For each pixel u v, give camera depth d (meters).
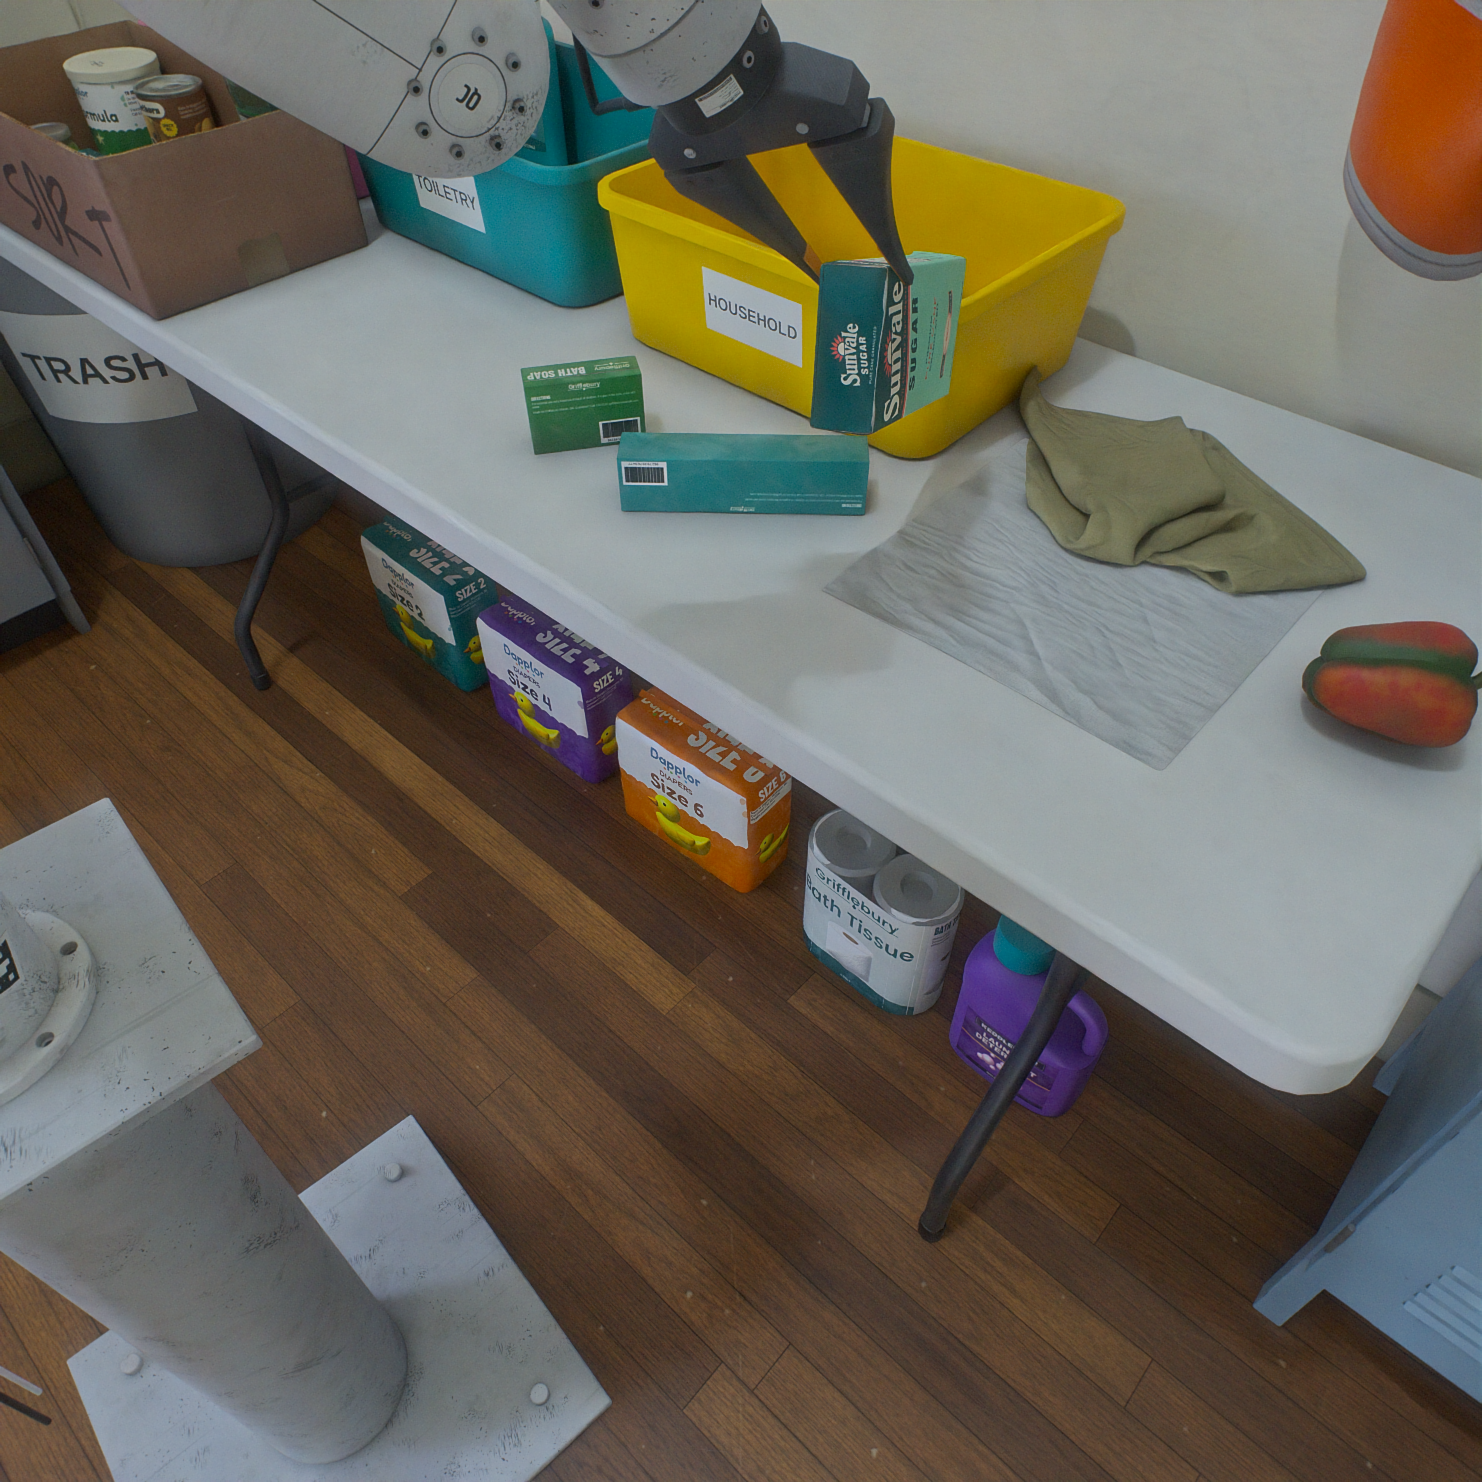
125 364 1.707
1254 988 0.557
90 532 2.097
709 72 0.440
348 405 0.968
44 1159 0.518
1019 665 0.726
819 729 0.687
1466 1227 0.837
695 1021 1.367
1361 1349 1.107
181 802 1.622
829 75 0.470
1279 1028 0.542
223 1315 0.755
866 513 0.850
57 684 1.801
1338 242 0.896
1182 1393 1.081
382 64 0.339
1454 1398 1.077
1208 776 0.658
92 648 1.863
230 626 1.901
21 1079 0.536
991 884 0.628
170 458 1.844
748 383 0.970
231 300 1.116
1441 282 0.862
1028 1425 1.062
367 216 1.269
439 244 1.181
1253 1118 1.276
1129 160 0.974
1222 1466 1.038
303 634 1.886
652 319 1.009
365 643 1.868
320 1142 1.261
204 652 1.854
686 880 1.518
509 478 0.886
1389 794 0.648
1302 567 0.792
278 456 1.961
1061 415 0.944
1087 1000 1.163
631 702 1.460
